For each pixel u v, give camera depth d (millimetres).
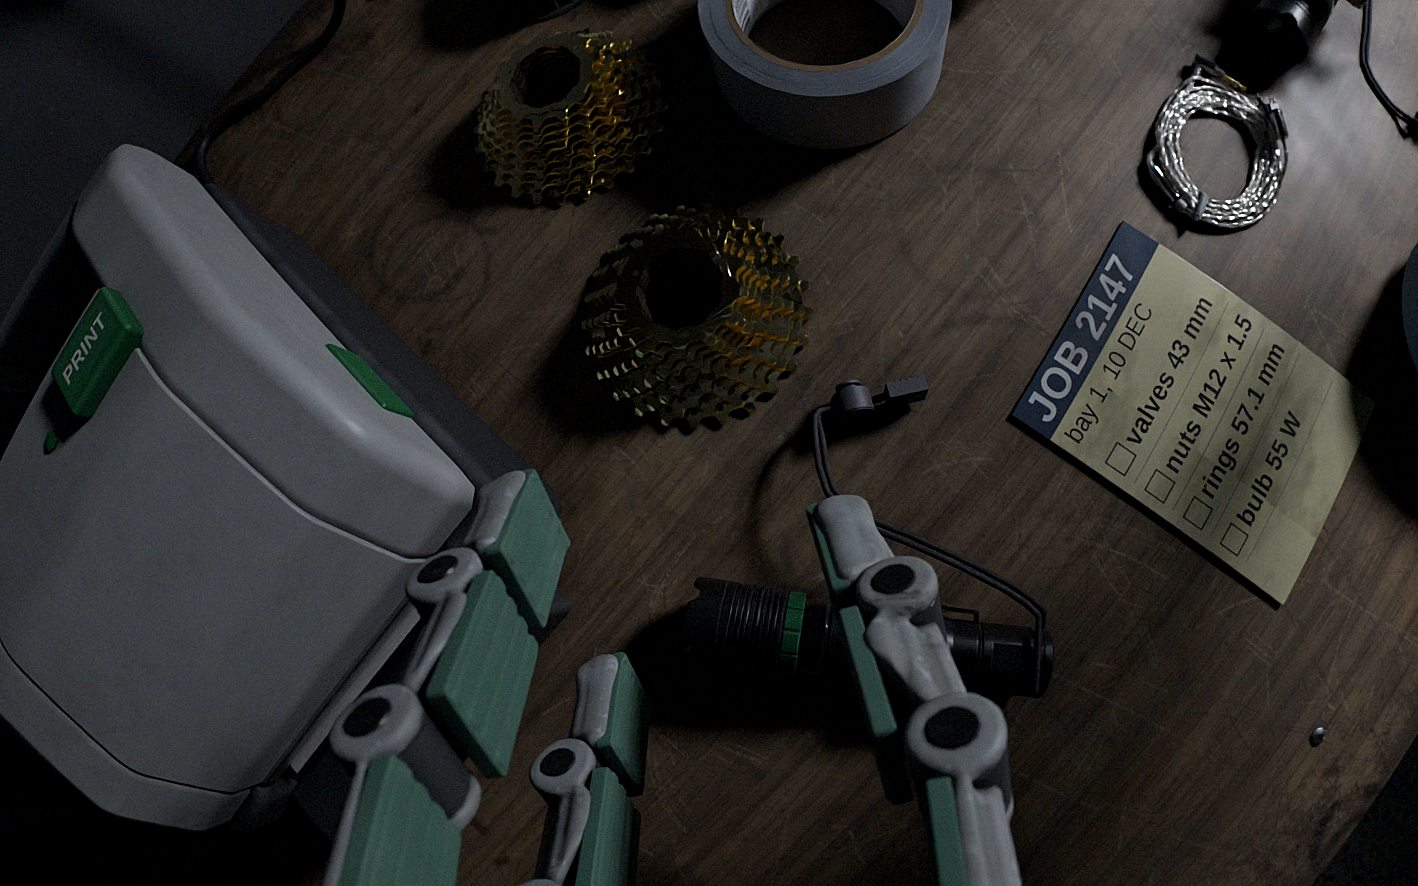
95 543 196
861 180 332
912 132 331
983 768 95
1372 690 253
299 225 385
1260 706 264
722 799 299
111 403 198
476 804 106
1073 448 295
